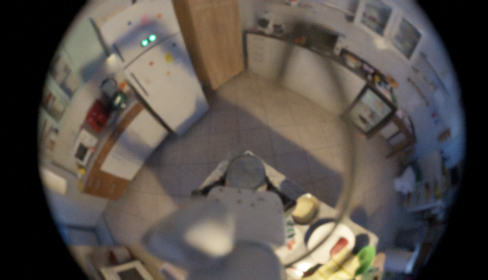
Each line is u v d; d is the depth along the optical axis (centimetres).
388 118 95.7
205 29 106.2
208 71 157.8
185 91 125.8
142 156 126.7
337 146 152.7
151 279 46.5
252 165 22.7
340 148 151.0
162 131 141.5
